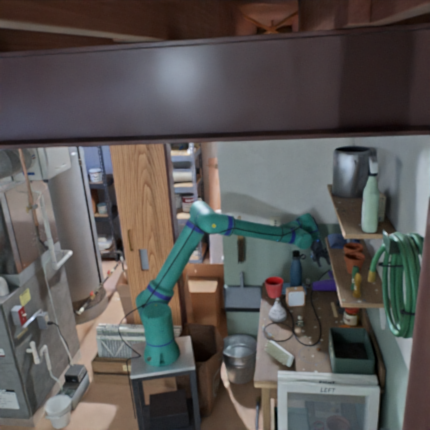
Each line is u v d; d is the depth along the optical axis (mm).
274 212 2917
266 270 3078
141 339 3149
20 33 1069
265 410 2062
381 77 882
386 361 1869
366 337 2054
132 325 3199
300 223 2656
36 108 1002
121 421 2880
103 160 4784
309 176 2799
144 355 2402
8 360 2664
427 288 1006
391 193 1768
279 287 2594
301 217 2678
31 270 2835
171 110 962
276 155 2780
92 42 1566
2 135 1037
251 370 3128
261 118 943
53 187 3534
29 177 2633
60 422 2834
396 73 876
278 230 2468
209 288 3653
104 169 4810
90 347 3657
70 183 3613
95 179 4898
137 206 2989
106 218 5008
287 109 929
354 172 1953
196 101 948
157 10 796
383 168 1906
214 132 967
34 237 2864
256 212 2934
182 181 4742
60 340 3200
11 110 1012
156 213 2989
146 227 3037
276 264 3051
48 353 3035
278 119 939
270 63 901
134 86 955
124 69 945
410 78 876
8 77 985
